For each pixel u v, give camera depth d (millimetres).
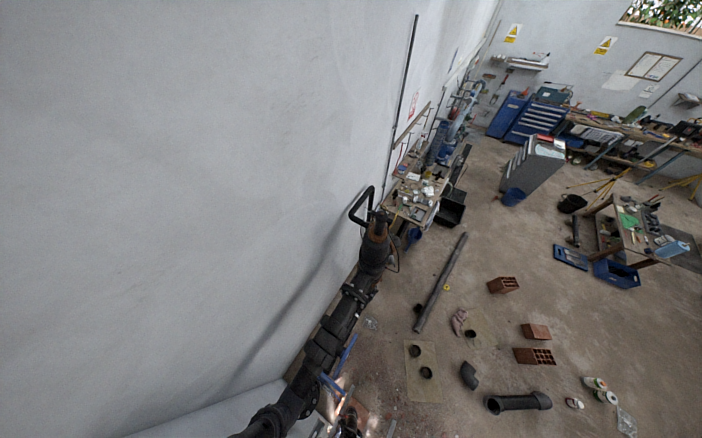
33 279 339
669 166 3891
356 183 1452
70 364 438
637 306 2546
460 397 2027
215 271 674
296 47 570
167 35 351
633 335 2353
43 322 372
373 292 1884
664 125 3388
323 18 606
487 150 4544
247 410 1230
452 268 2850
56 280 364
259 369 1430
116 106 336
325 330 1123
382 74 1072
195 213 528
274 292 1103
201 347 786
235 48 445
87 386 488
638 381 2095
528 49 3849
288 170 762
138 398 636
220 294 744
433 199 2568
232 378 1131
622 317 2471
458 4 1680
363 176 1516
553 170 3048
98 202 367
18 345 354
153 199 436
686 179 3876
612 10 3095
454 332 2370
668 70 3166
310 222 1102
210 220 574
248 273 830
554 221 3350
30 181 296
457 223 3139
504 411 1966
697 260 2913
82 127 316
